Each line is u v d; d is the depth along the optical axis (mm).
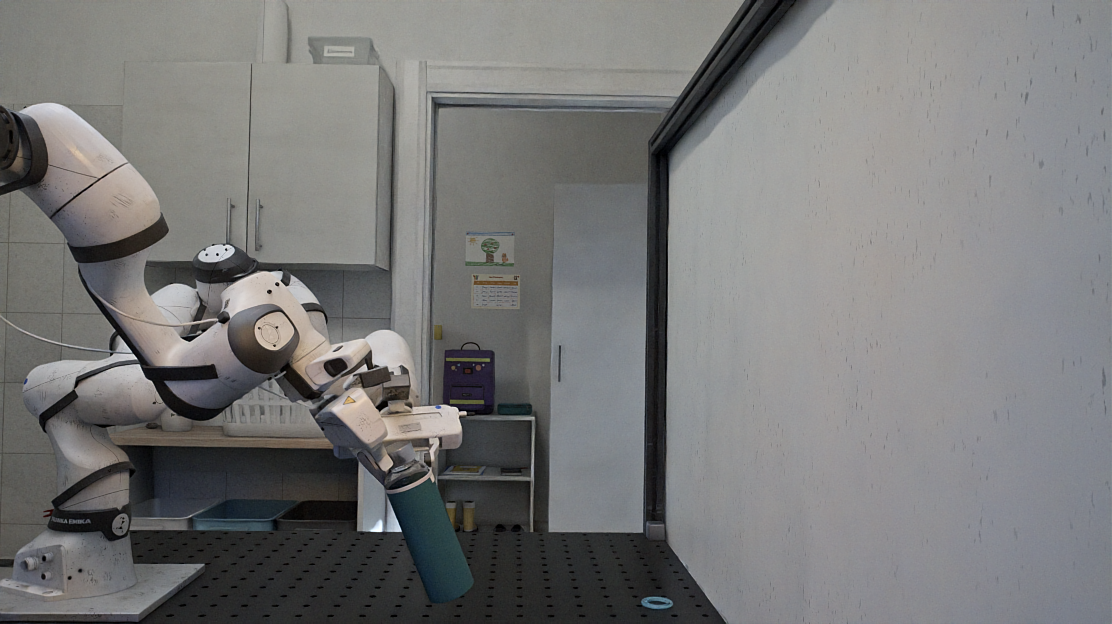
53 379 1414
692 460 1655
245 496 2976
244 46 3015
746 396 1263
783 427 1106
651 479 1943
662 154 1962
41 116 933
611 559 1734
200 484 2975
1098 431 506
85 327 2984
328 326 2993
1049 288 558
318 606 1404
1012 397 595
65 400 1398
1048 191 560
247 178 2742
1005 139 608
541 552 1781
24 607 1324
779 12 1097
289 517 2770
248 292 1104
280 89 2750
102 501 1408
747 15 1140
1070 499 533
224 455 2960
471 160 5162
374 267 2843
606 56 3028
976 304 641
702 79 1415
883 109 811
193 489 2974
